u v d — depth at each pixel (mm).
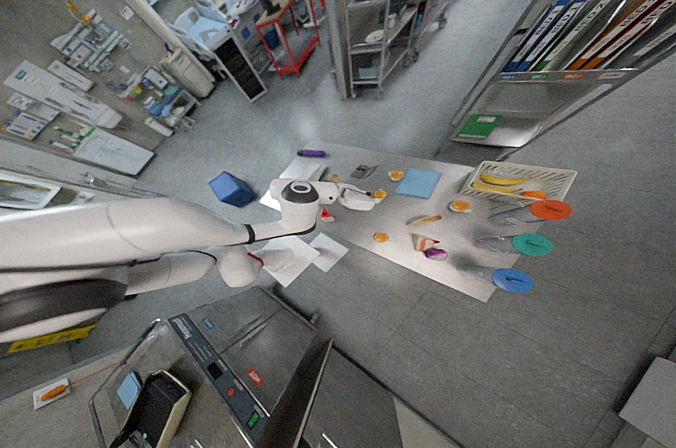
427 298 1237
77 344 2410
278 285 1669
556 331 984
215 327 888
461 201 601
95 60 2509
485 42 1753
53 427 665
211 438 562
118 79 2783
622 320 919
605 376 882
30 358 2200
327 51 2655
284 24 3474
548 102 1136
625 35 627
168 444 573
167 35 2737
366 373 1218
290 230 348
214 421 576
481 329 1092
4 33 1990
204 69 3211
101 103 2791
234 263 457
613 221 1047
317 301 1494
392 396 1049
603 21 698
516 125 1229
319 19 3057
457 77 1733
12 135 2383
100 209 152
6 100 2216
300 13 3388
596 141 1197
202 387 628
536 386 946
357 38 1698
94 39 2399
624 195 1067
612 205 1070
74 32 2257
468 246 587
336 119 2121
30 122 2426
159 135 3588
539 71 791
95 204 157
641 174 1071
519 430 918
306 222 335
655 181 1041
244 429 549
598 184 1123
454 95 1681
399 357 1185
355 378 1062
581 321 965
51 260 138
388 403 986
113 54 2614
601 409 855
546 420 900
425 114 1722
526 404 938
